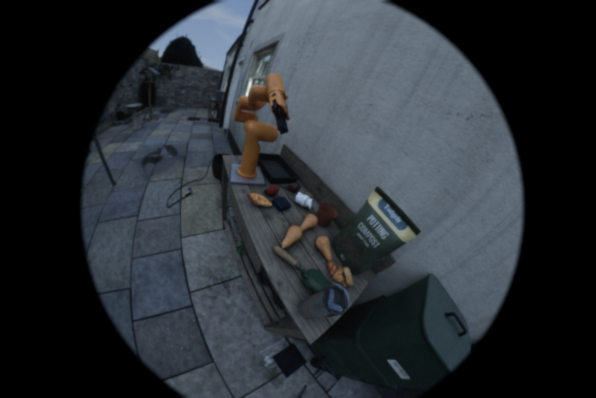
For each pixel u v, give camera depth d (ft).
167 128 7.689
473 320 0.754
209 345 1.908
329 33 1.749
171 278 2.533
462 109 0.792
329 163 2.627
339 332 1.669
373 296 2.175
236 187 2.242
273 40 3.354
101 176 2.545
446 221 1.225
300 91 2.858
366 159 2.030
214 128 10.835
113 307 1.101
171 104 12.406
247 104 2.102
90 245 1.343
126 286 1.620
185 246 3.358
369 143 1.931
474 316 0.759
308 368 2.257
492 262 0.709
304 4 1.812
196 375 1.256
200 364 1.485
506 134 0.462
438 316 0.776
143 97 7.937
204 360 1.595
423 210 1.467
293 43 2.633
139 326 1.286
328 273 1.752
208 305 2.600
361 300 2.395
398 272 1.800
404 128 1.461
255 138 2.009
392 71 1.283
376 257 1.541
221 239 4.156
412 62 1.013
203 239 3.833
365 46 1.390
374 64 1.433
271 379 1.819
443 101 0.940
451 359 0.418
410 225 1.304
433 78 0.911
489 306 0.626
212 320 2.381
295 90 2.987
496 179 0.665
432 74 0.896
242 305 3.012
